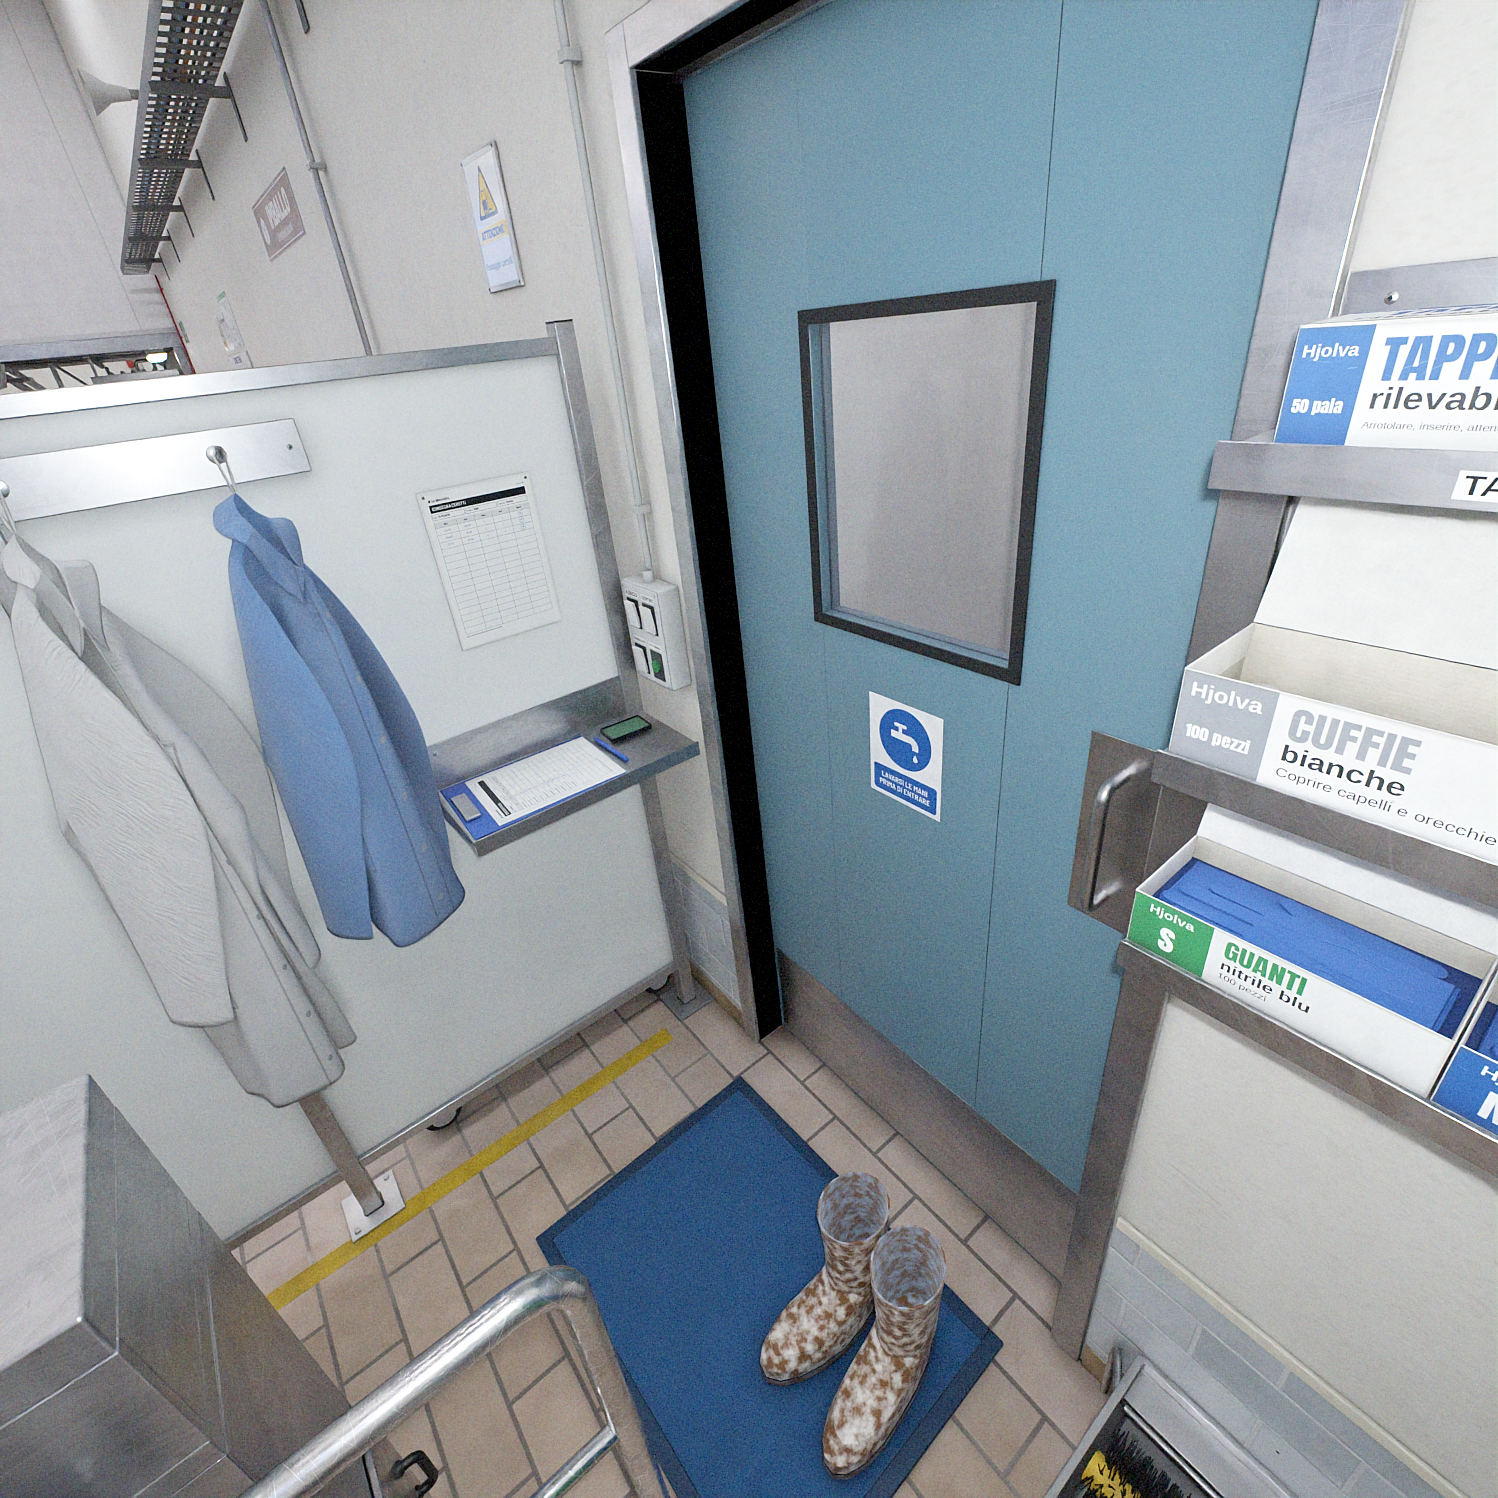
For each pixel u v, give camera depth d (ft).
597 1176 5.906
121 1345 1.779
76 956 4.098
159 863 3.789
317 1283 5.415
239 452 3.770
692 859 6.553
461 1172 6.043
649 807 6.209
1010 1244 5.196
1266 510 2.167
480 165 5.011
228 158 10.492
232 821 3.860
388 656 4.594
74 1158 2.030
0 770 3.652
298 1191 5.414
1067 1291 4.387
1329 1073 2.049
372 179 6.648
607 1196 5.729
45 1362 1.659
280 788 4.301
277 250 10.175
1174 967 2.326
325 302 9.279
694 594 4.832
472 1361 1.947
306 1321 5.205
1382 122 1.722
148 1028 4.441
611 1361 2.363
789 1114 6.207
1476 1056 1.785
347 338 9.094
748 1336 4.848
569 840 5.882
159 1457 1.912
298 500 4.045
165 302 22.937
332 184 7.516
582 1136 6.216
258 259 11.307
